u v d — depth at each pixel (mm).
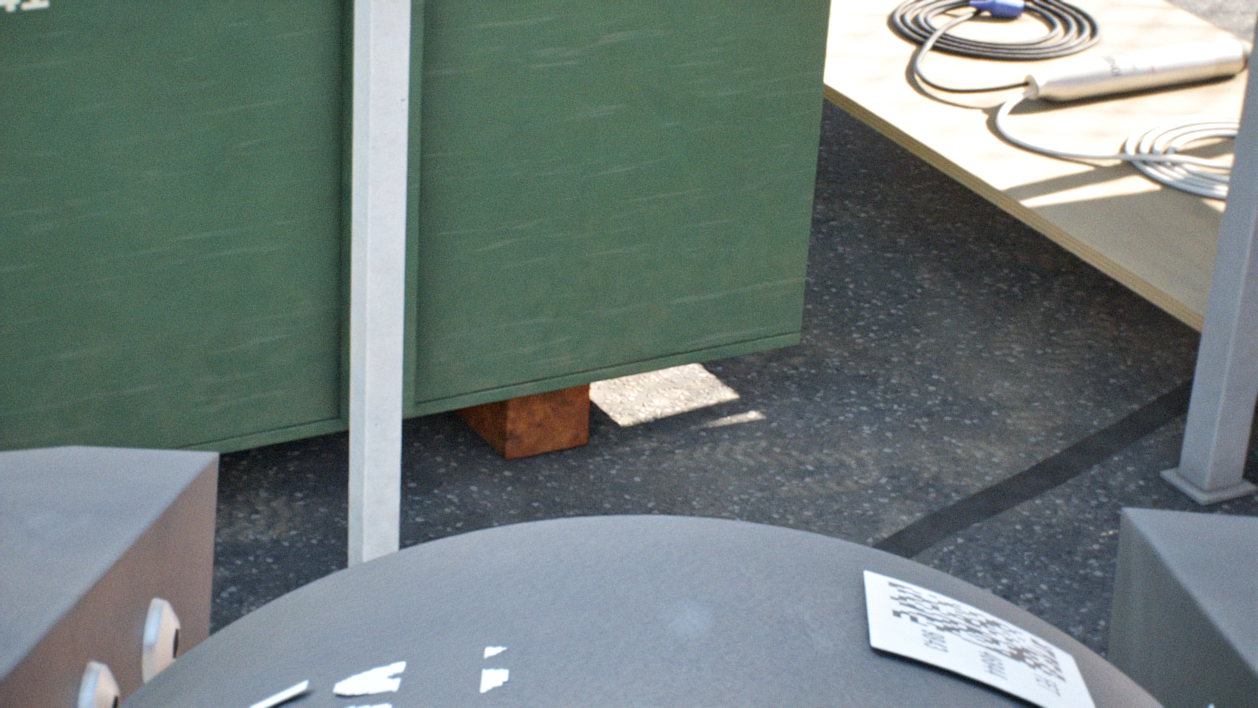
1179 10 3350
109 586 174
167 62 2278
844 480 2653
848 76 3111
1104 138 2988
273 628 112
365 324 2264
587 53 2454
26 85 2232
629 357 2624
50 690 158
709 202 2585
